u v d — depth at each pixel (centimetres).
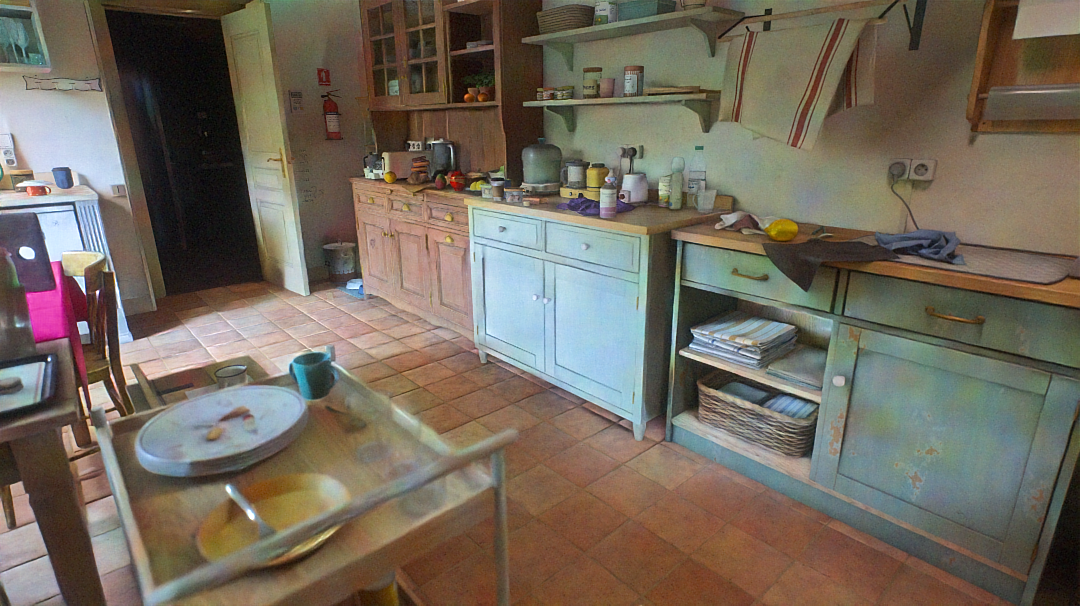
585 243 226.6
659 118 259.6
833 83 171.9
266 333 358.3
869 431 172.0
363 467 90.6
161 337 353.5
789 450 200.4
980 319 144.0
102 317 203.0
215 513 77.2
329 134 451.6
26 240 178.8
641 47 258.9
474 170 367.0
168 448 90.4
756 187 231.9
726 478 209.2
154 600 50.2
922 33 180.5
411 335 353.4
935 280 148.5
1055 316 133.9
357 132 475.6
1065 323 132.8
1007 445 146.8
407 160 368.8
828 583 161.6
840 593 158.2
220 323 377.4
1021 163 169.2
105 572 168.5
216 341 346.1
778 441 201.8
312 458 93.2
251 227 548.5
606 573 166.1
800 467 196.5
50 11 337.3
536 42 282.2
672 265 219.3
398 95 364.3
